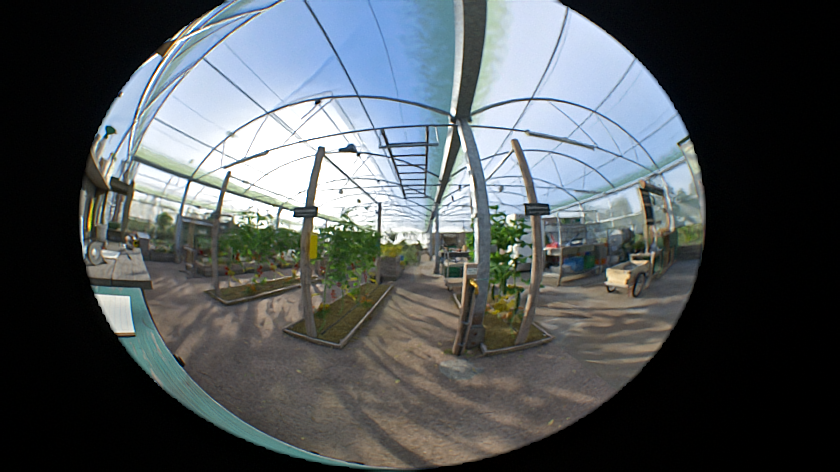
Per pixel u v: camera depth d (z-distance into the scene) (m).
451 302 2.283
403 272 5.219
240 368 0.402
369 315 1.794
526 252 3.922
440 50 0.742
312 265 4.125
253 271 3.286
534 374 0.399
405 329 1.466
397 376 0.680
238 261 1.861
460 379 0.580
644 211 0.758
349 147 3.516
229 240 1.910
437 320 1.665
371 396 0.454
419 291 3.007
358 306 2.048
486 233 1.221
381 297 2.483
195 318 0.702
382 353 0.994
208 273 2.060
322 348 0.977
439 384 0.559
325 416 0.217
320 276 4.015
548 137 1.318
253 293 1.856
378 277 3.407
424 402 0.390
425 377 0.654
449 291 2.911
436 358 0.891
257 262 2.359
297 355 0.797
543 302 1.617
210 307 1.058
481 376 0.566
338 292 2.772
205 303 1.088
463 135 1.425
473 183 1.319
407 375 0.690
